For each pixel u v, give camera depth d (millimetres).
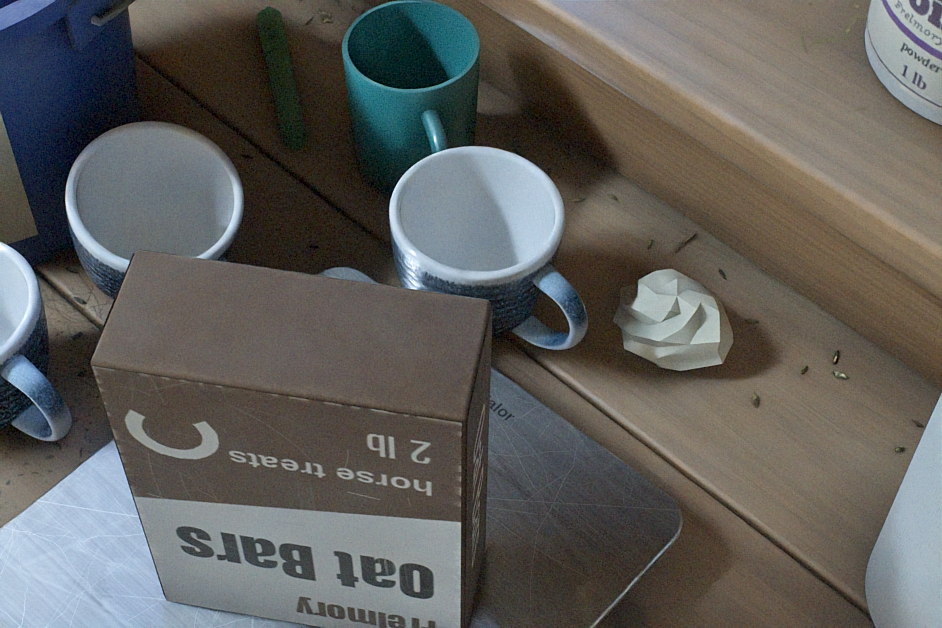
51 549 781
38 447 854
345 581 711
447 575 688
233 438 629
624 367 889
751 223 913
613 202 966
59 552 780
